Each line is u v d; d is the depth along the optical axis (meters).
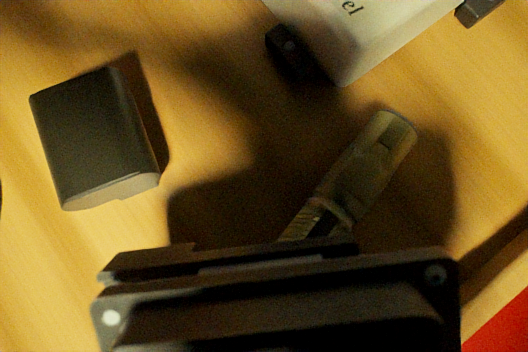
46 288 0.188
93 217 0.196
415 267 0.103
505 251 0.187
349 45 0.169
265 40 0.211
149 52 0.216
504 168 0.204
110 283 0.129
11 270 0.190
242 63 0.215
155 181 0.188
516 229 0.197
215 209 0.197
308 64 0.202
